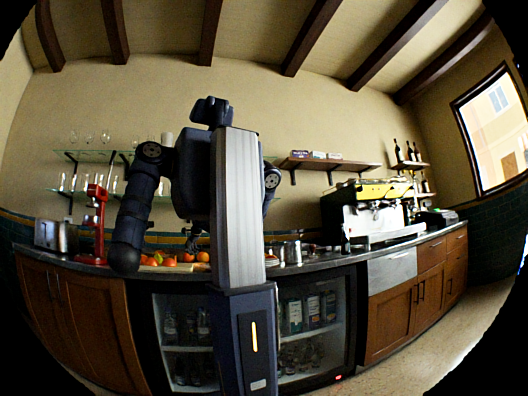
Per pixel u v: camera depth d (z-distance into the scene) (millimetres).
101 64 1607
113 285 728
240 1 1376
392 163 2144
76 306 623
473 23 995
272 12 1496
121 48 1472
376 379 728
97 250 914
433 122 2336
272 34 1730
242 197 568
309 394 763
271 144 1799
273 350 452
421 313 1074
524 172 896
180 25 1531
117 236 458
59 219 1143
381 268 1092
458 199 1932
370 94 2415
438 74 1834
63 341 479
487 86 1403
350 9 1412
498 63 1032
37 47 1078
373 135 2185
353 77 2216
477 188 1653
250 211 568
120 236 459
